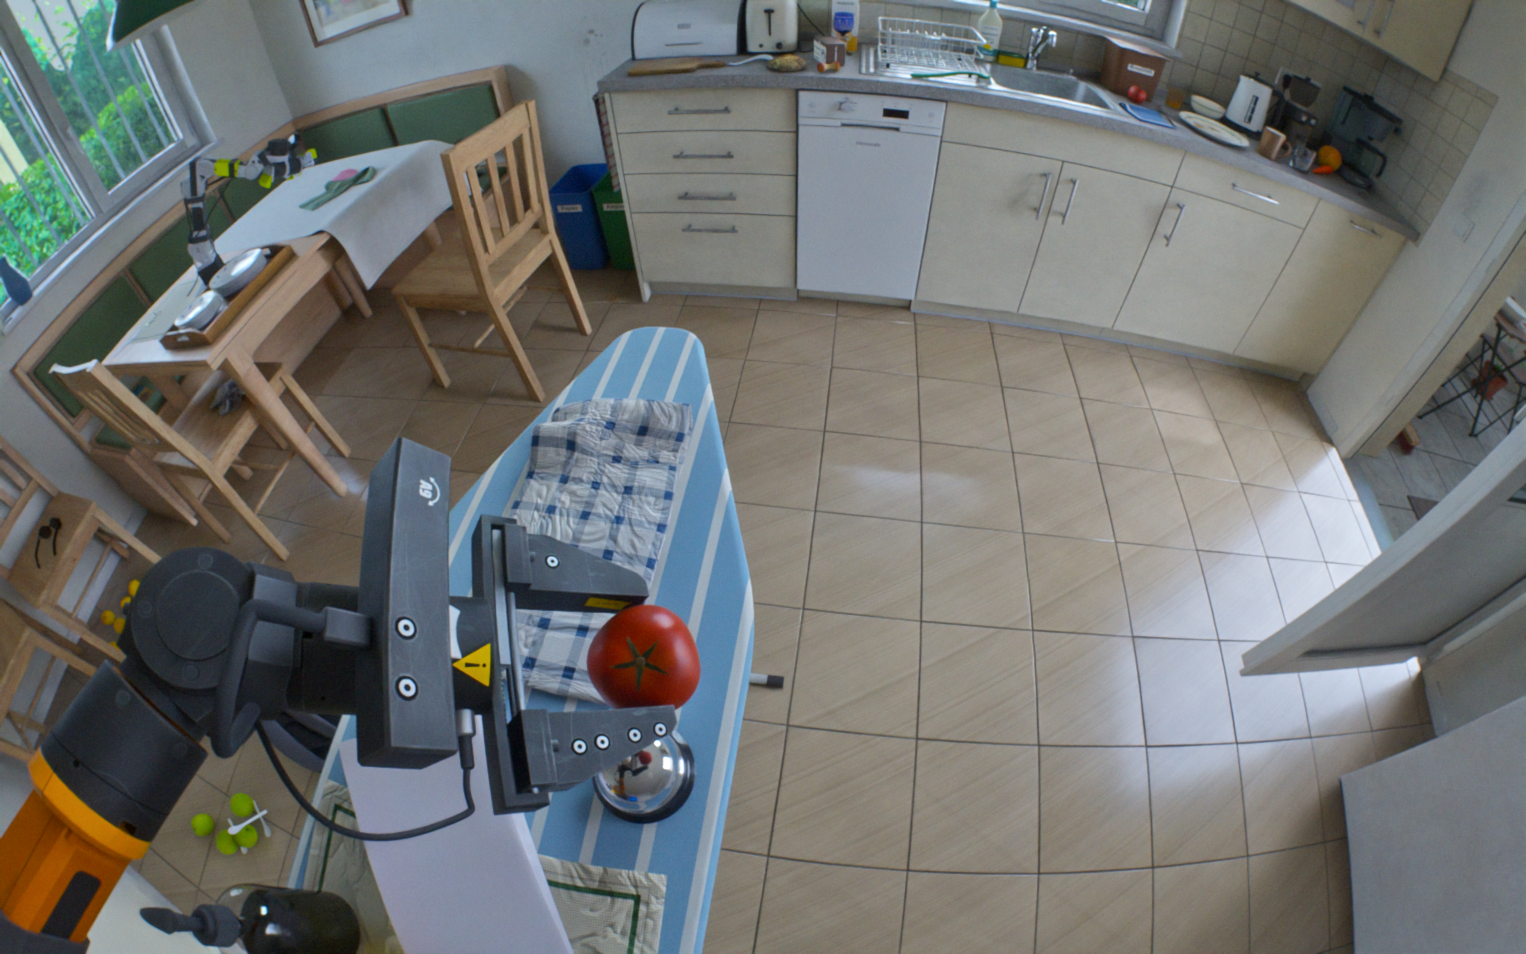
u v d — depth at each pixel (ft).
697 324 7.039
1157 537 5.029
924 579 4.888
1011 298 6.438
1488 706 2.737
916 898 3.376
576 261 7.830
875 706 4.249
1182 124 4.564
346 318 7.756
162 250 5.029
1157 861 3.308
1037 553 4.991
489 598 0.853
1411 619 3.164
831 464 5.663
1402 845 2.323
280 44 5.671
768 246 6.457
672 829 1.302
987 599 4.746
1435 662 3.592
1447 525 2.069
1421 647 3.526
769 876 3.521
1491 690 2.746
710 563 1.762
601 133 5.702
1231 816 3.403
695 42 5.117
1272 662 3.766
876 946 3.192
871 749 4.050
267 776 3.732
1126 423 5.935
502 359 6.818
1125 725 3.989
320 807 1.269
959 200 5.576
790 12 4.840
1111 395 6.205
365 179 5.161
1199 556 4.870
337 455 5.973
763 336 6.859
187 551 0.522
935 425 5.943
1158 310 6.057
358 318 7.714
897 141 5.147
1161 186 4.840
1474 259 3.088
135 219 4.578
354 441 6.097
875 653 4.509
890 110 4.875
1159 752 3.819
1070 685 4.238
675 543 1.807
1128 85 4.877
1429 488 5.208
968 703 4.218
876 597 4.806
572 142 7.297
